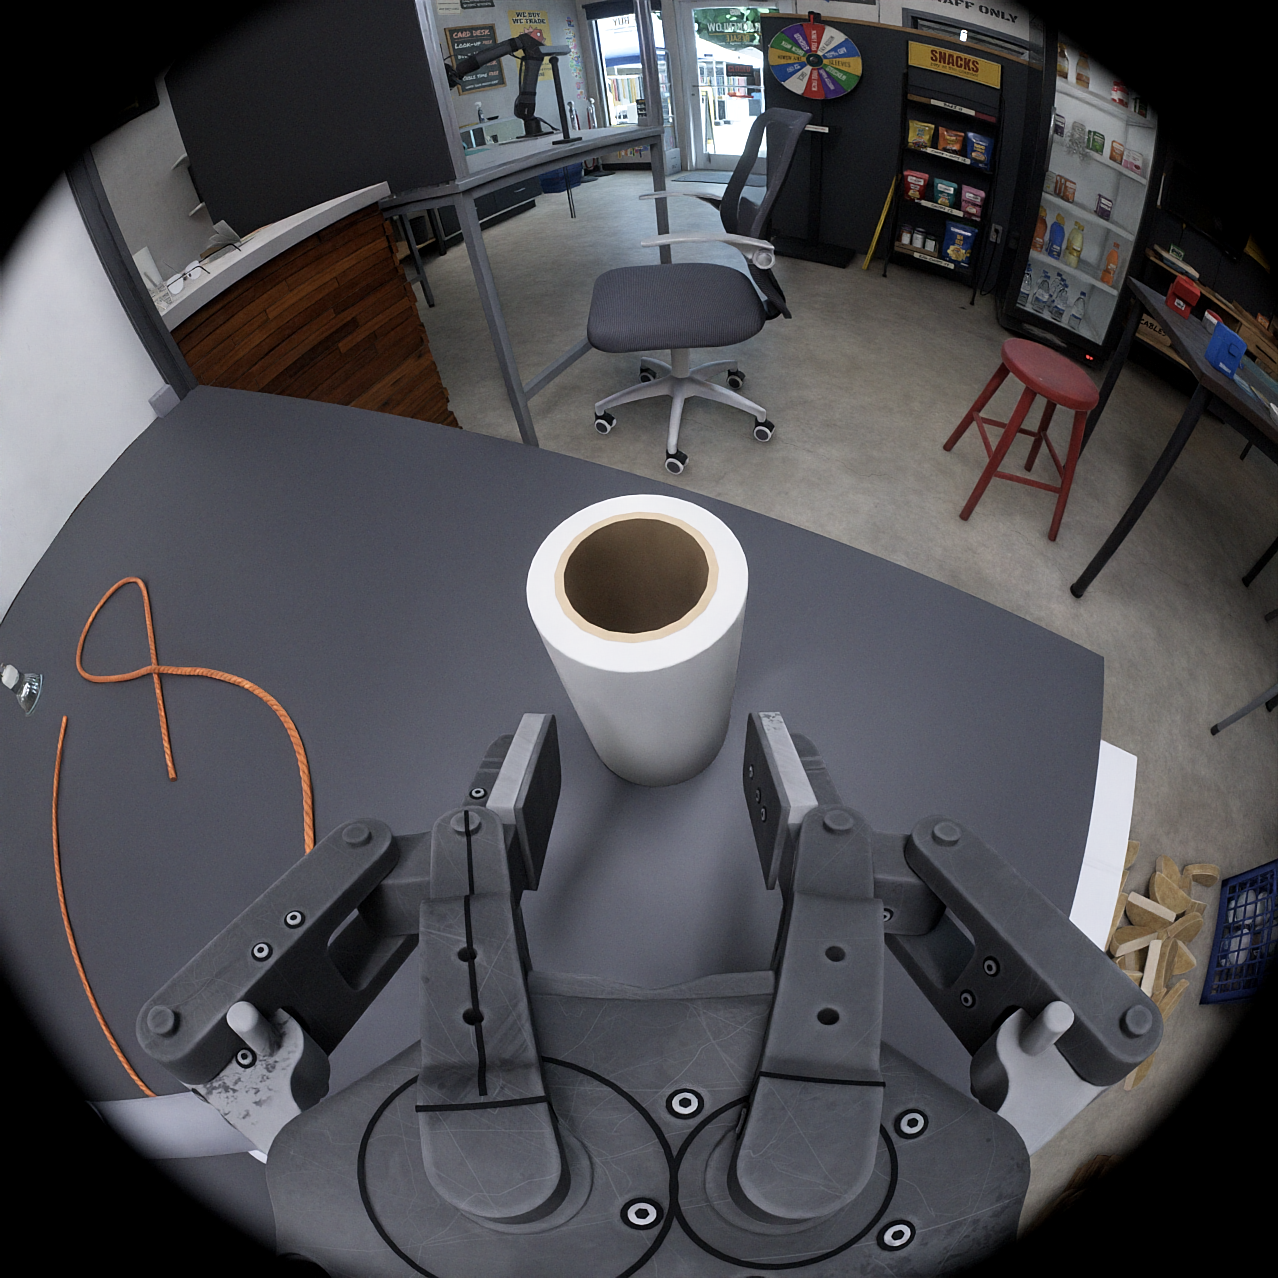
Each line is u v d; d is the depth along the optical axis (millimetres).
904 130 1628
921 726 206
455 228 3037
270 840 202
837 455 1417
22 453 335
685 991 54
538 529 289
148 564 334
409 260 3150
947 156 1506
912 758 199
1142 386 1678
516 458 326
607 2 2544
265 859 196
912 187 1761
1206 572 1058
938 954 69
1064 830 168
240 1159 100
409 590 275
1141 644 977
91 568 356
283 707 242
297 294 778
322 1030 54
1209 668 890
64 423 389
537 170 965
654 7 2527
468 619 260
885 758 201
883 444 1434
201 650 271
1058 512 1120
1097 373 1711
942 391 1586
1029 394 937
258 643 268
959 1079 121
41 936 147
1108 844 161
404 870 76
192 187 1506
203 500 368
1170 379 1708
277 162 854
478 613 261
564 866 192
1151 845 711
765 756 102
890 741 205
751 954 166
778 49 1427
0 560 341
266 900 59
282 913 57
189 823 206
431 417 1278
